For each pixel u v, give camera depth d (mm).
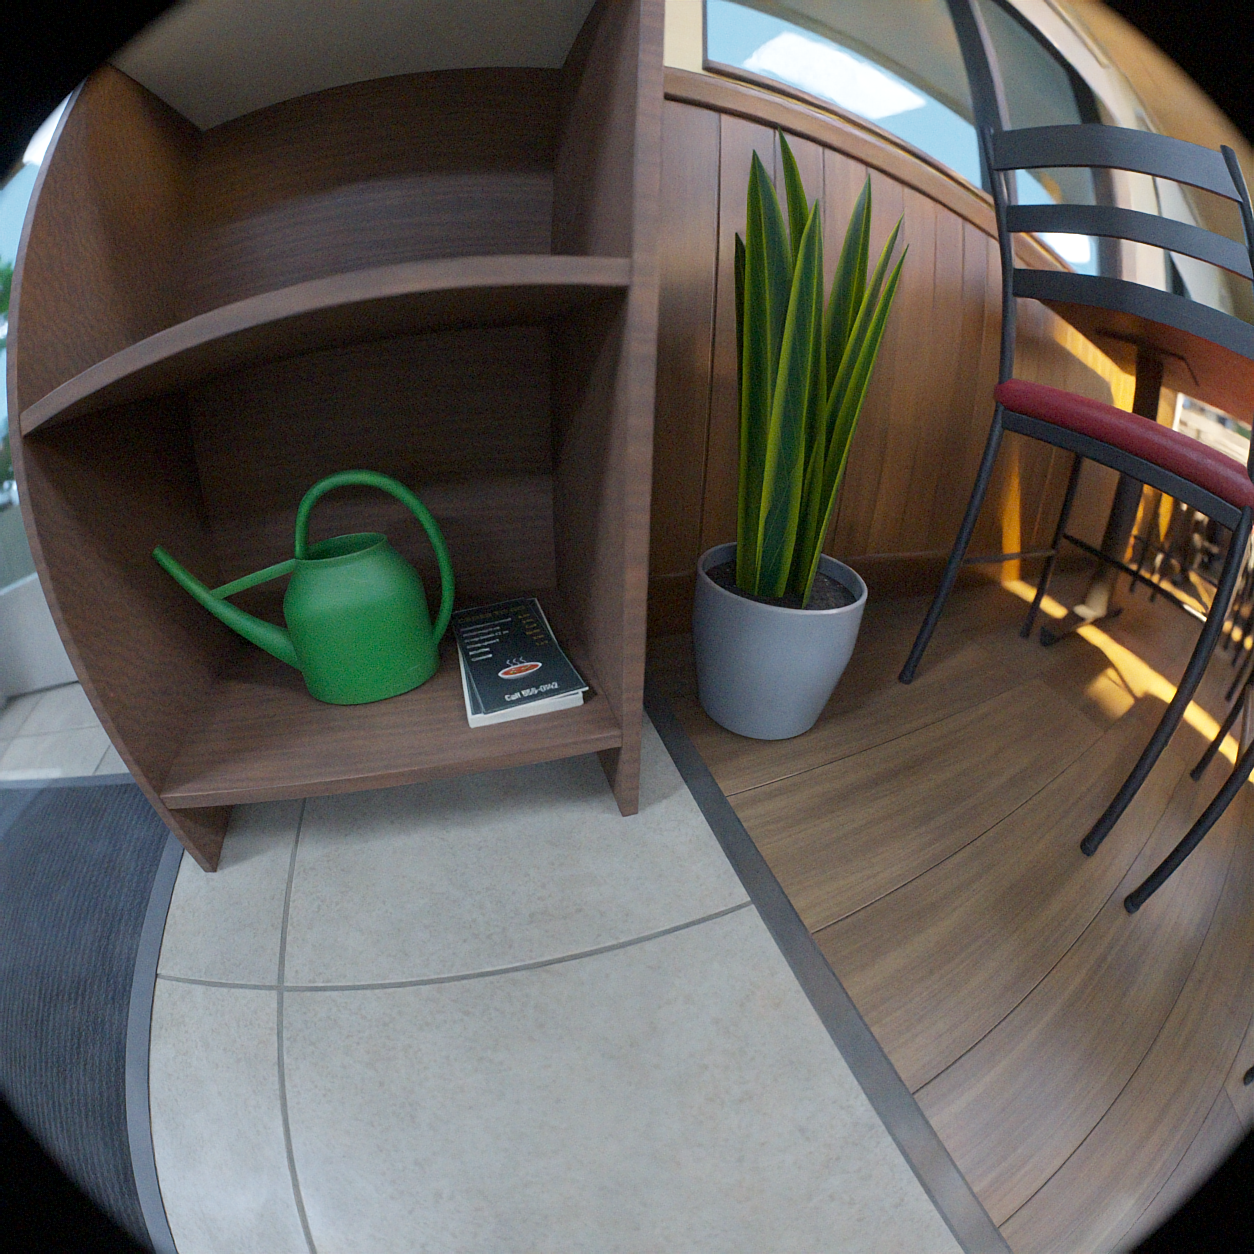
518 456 564
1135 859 353
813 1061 264
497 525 599
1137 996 207
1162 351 447
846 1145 195
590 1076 261
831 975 328
